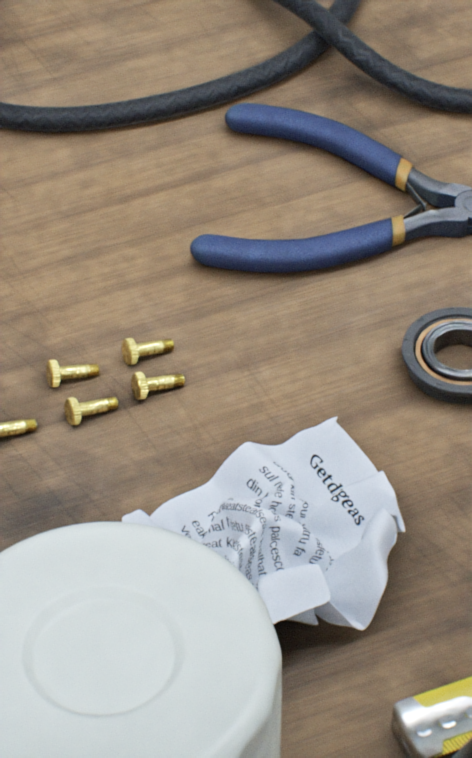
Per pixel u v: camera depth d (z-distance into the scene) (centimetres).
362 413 61.9
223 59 72.9
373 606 55.8
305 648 56.3
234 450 61.0
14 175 68.9
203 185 68.6
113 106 70.0
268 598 54.5
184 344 63.8
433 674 55.7
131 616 46.6
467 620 56.9
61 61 72.9
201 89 70.6
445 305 64.9
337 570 56.4
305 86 72.0
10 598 46.6
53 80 72.2
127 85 72.0
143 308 64.8
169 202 68.0
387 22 74.3
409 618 57.0
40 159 69.4
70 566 47.2
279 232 67.1
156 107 70.2
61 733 44.3
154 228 67.2
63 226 67.3
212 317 64.6
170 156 69.5
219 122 70.7
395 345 63.8
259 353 63.6
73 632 46.3
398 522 57.2
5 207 67.9
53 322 64.4
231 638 45.9
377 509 58.4
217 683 45.1
